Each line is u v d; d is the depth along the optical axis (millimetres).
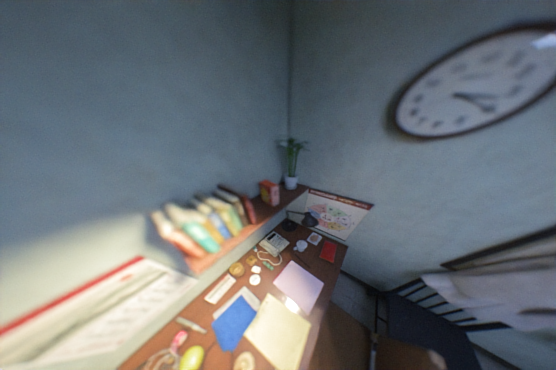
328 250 990
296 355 557
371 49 404
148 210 380
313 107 597
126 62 246
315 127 646
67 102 220
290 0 433
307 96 584
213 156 462
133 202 345
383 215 722
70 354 378
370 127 521
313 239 1110
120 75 247
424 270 785
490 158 399
